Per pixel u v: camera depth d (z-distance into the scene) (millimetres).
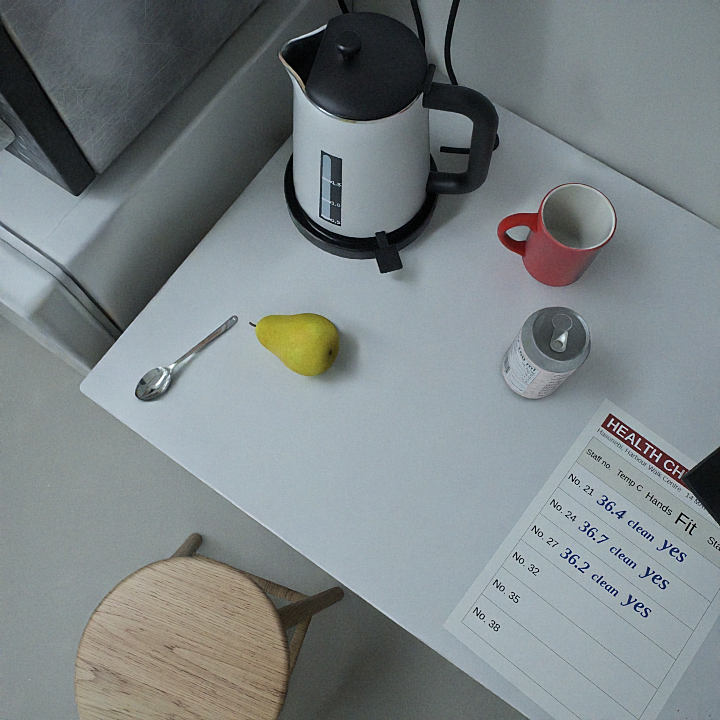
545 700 664
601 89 764
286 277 801
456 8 724
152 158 723
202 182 817
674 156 780
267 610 955
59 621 1374
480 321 784
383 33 632
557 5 708
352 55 610
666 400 755
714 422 747
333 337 726
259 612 955
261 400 757
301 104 645
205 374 766
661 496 723
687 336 778
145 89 683
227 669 935
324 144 657
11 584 1395
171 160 737
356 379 764
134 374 766
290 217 825
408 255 809
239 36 771
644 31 673
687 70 680
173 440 743
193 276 802
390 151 659
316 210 762
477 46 823
